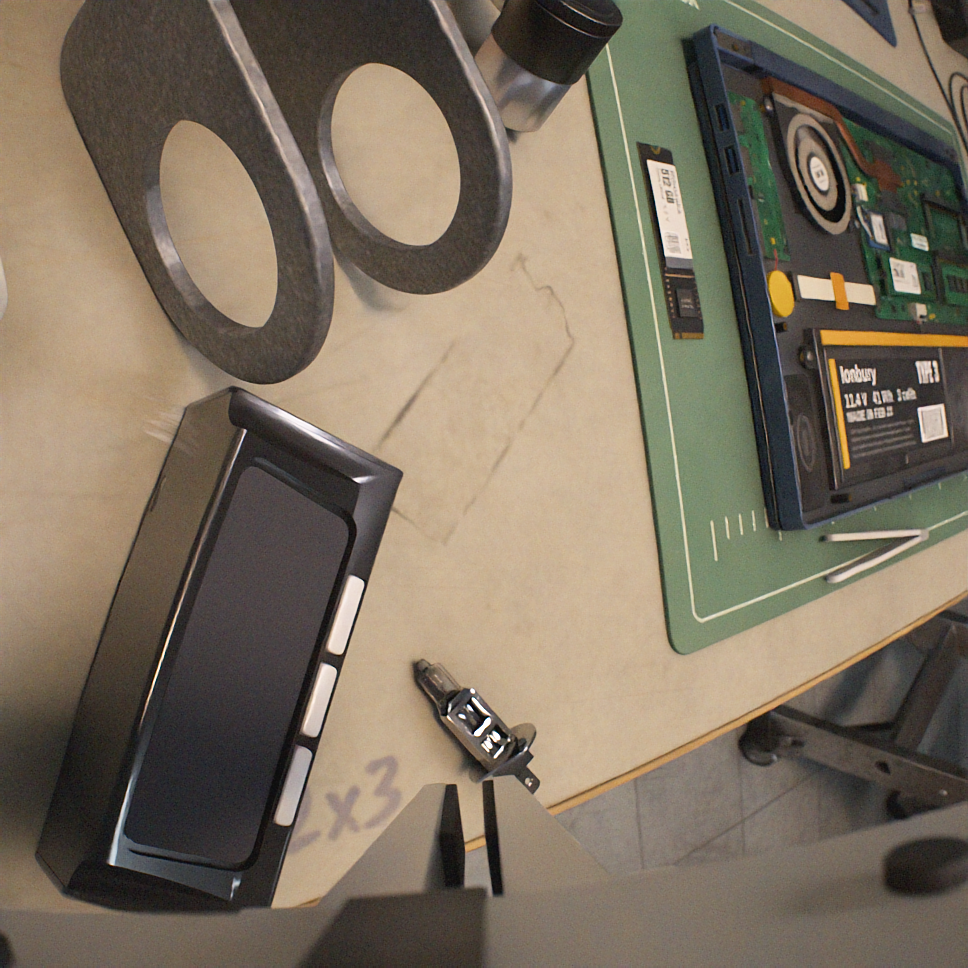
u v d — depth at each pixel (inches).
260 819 7.20
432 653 10.12
